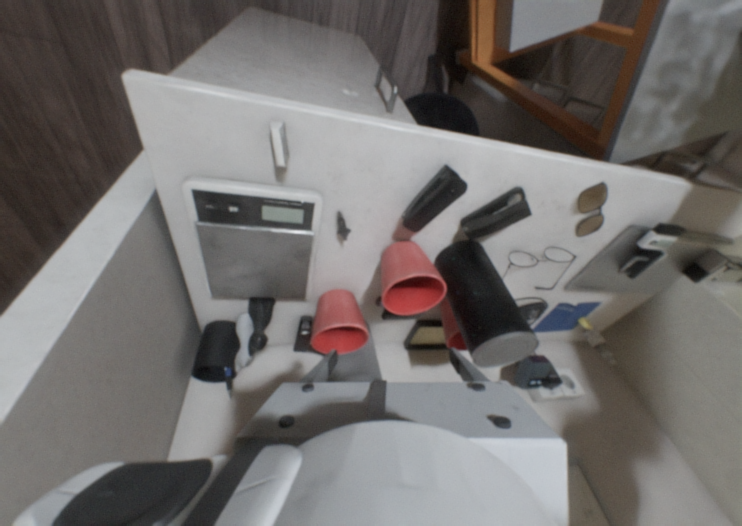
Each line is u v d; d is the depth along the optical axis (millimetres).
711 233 628
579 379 850
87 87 1018
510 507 55
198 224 405
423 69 1121
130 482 72
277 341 699
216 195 382
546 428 104
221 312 591
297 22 852
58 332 254
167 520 59
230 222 415
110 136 1138
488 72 858
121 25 918
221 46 501
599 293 747
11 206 1282
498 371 806
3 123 1060
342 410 122
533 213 513
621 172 474
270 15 831
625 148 502
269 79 437
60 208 1319
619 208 534
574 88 1252
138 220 371
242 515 53
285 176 399
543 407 760
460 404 124
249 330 583
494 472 64
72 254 310
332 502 51
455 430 105
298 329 645
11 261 1484
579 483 635
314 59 586
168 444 517
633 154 514
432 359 785
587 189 488
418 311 514
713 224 607
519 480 68
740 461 656
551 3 770
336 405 127
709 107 468
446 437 70
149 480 73
